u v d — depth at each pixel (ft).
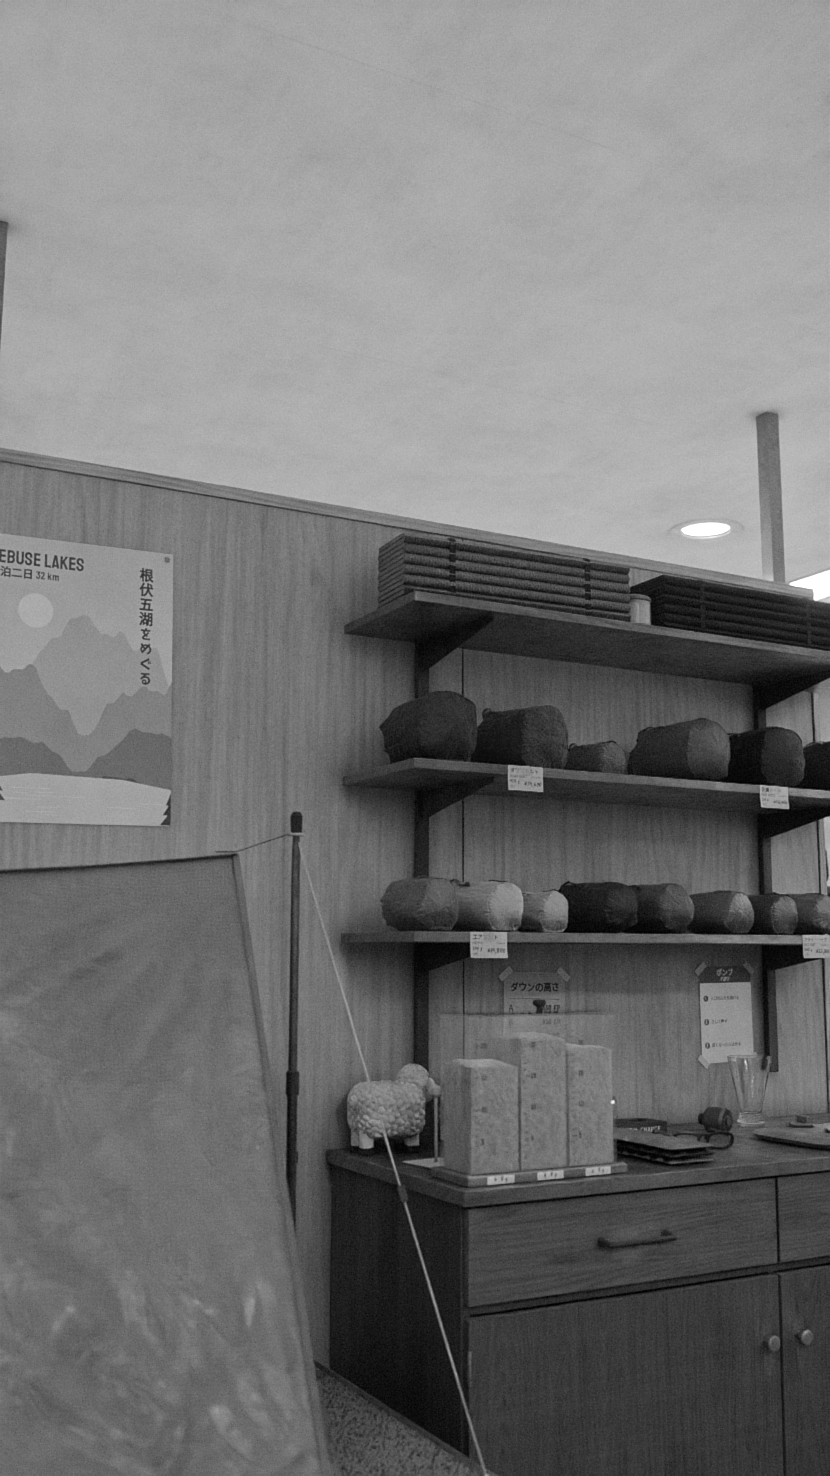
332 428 11.412
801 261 8.605
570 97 6.956
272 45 6.558
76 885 6.303
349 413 11.093
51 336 9.700
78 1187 5.587
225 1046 6.206
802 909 9.363
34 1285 5.304
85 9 6.298
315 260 8.628
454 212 8.059
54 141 7.344
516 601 8.500
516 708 9.335
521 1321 6.878
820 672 9.800
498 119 7.147
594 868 9.467
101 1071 5.899
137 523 8.206
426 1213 7.172
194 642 8.279
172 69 6.739
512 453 11.971
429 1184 7.089
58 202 7.951
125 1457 5.083
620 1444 7.058
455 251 8.512
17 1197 5.498
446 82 6.840
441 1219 7.030
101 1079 5.874
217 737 8.268
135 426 11.373
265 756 8.402
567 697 9.553
